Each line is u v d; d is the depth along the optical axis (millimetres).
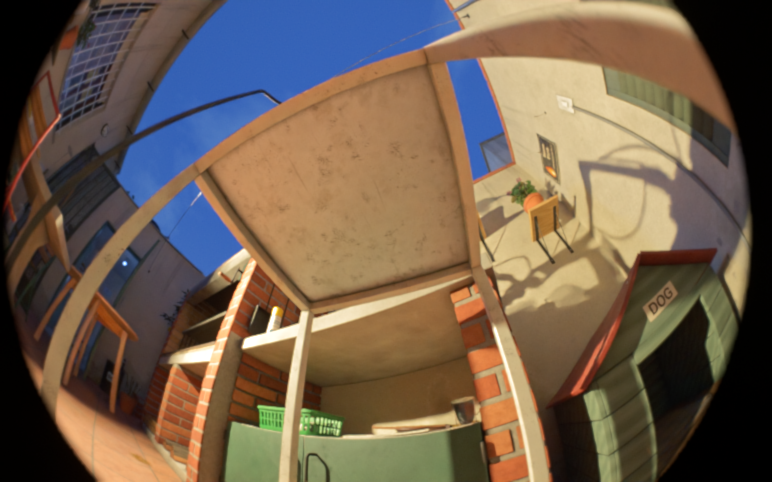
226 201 394
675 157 225
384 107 314
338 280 539
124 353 1391
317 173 376
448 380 930
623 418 142
